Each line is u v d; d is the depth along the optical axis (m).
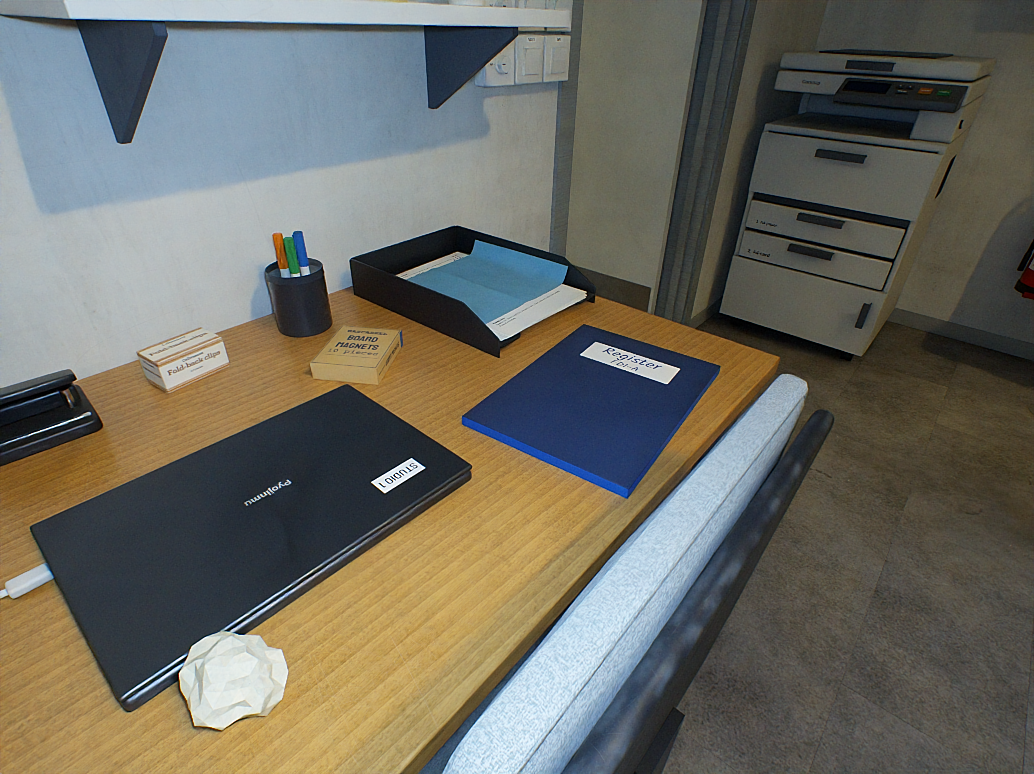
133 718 0.385
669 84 1.985
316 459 0.578
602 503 0.569
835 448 1.843
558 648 0.268
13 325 0.668
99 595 0.438
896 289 2.301
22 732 0.376
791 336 2.503
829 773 1.037
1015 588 1.395
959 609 1.340
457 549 0.515
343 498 0.533
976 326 2.455
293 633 0.441
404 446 0.600
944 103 1.693
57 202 0.658
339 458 0.581
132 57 0.560
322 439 0.606
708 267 2.403
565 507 0.563
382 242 1.039
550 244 1.442
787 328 2.354
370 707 0.395
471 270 1.023
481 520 0.545
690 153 2.083
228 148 0.779
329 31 0.826
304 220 0.904
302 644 0.434
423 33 0.946
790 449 0.435
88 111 0.650
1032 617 1.327
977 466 1.784
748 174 2.365
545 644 0.272
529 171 1.283
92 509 0.513
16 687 0.401
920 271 2.505
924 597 1.366
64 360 0.721
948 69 1.734
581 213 2.423
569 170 1.377
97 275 0.715
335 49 0.842
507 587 0.482
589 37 2.089
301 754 0.369
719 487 0.367
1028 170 2.153
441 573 0.492
